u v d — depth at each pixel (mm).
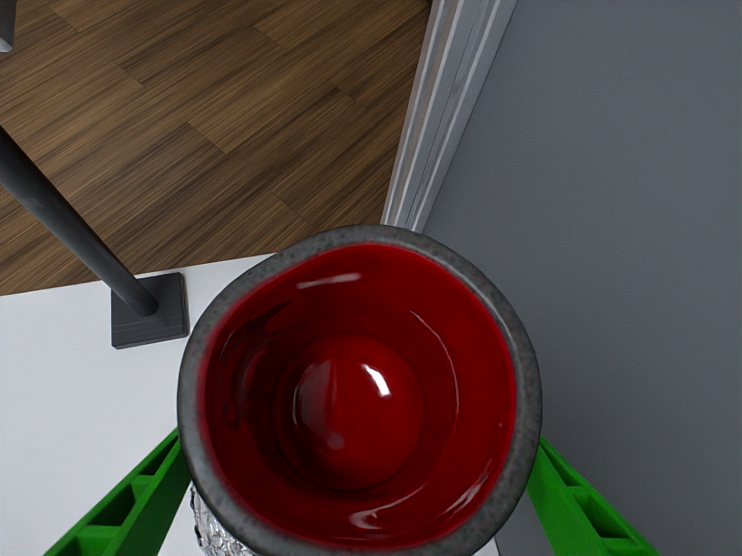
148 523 89
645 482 185
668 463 171
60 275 1189
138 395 382
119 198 1296
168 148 1381
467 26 221
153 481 94
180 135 1404
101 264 306
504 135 248
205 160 1375
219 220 1297
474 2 209
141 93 1458
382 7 1731
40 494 346
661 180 154
